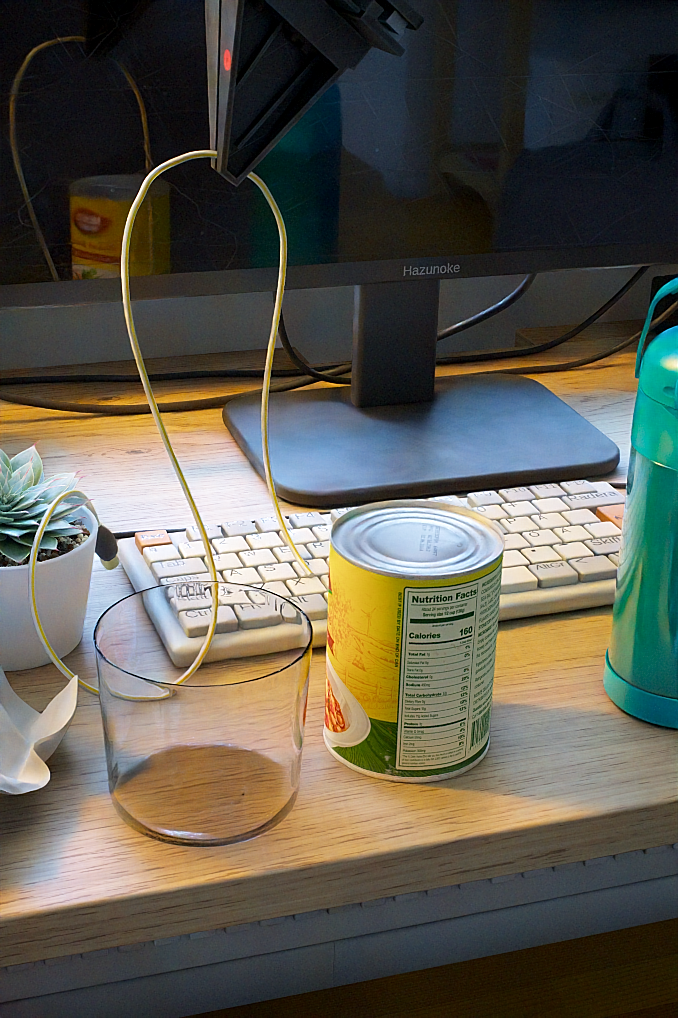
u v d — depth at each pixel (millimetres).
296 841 691
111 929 658
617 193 1050
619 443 1100
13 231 939
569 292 1466
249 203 976
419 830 700
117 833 692
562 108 1015
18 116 914
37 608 792
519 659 835
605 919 1774
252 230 983
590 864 1613
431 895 1565
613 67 1014
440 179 1008
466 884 1573
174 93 936
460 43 977
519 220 1036
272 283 1002
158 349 1366
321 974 1678
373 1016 1653
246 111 775
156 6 913
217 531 913
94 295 969
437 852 695
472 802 720
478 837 699
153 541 899
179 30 923
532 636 857
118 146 938
